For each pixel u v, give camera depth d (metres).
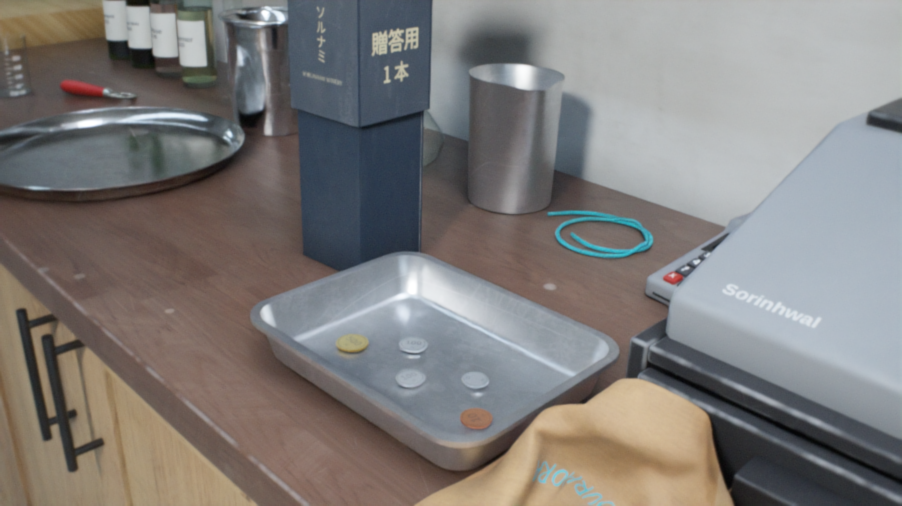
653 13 1.035
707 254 0.835
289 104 1.243
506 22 1.205
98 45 1.830
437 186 1.087
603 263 0.894
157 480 0.887
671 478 0.514
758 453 0.486
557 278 0.858
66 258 0.859
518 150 0.966
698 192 1.057
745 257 0.552
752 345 0.506
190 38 1.461
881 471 0.513
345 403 0.636
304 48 0.787
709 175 1.040
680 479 0.512
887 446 0.447
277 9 1.301
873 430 0.460
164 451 0.847
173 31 1.532
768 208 0.588
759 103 0.968
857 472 0.449
